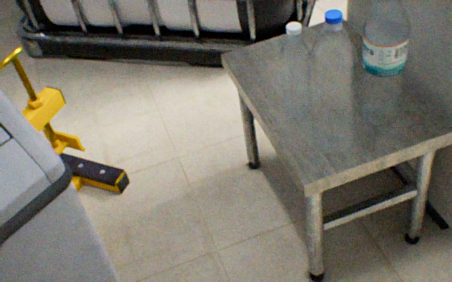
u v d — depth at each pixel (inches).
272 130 48.55
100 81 85.96
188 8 78.57
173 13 79.98
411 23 49.08
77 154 74.57
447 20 44.00
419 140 45.26
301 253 58.42
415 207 53.26
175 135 74.53
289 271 57.07
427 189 51.40
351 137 46.58
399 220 59.70
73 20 86.98
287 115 49.69
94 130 77.67
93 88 84.89
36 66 91.56
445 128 45.82
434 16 45.48
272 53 56.81
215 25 79.89
